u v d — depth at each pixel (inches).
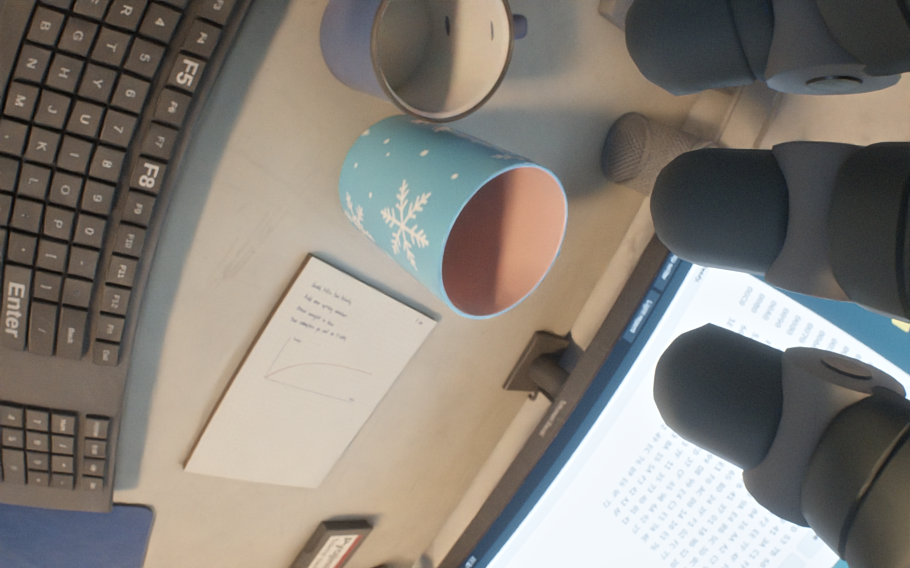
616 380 16.14
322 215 12.72
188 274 11.08
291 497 17.64
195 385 12.68
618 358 16.24
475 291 12.17
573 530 15.99
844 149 2.27
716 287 14.33
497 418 24.14
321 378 15.24
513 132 15.33
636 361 15.78
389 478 21.05
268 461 15.56
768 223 2.78
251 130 10.34
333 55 9.77
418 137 10.98
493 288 12.24
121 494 12.52
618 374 16.13
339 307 14.30
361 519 21.47
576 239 20.52
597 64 15.99
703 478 13.43
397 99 9.03
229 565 17.39
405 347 16.94
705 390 3.04
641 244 22.96
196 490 14.46
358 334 15.30
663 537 13.82
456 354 19.38
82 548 12.07
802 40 1.99
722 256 3.22
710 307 14.36
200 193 10.31
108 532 12.56
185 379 12.38
